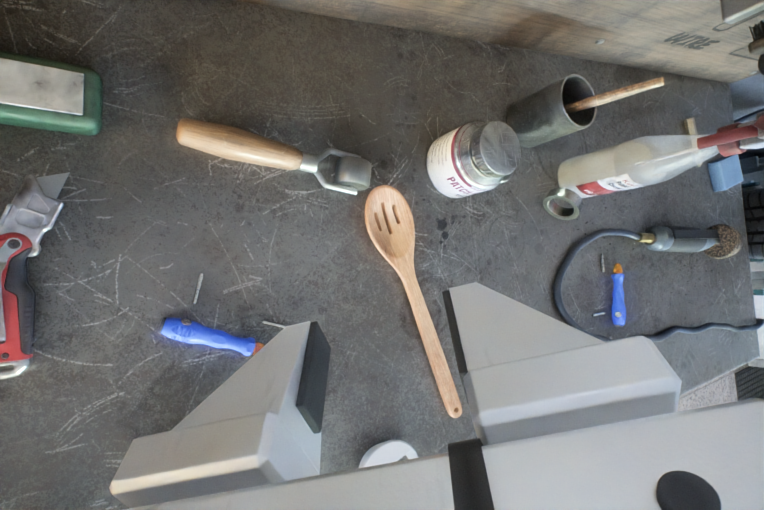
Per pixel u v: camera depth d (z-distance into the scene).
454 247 0.548
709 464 0.052
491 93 0.589
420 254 0.523
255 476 0.077
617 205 0.711
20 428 0.340
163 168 0.395
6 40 0.346
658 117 0.780
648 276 0.744
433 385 0.524
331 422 0.461
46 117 0.333
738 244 0.771
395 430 0.497
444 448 0.528
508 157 0.476
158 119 0.395
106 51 0.378
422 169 0.530
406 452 0.475
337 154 0.455
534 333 0.086
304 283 0.453
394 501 0.060
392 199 0.490
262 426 0.081
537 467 0.058
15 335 0.325
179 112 0.403
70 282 0.359
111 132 0.377
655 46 0.670
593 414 0.068
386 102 0.510
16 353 0.326
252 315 0.427
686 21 0.598
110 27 0.380
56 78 0.334
